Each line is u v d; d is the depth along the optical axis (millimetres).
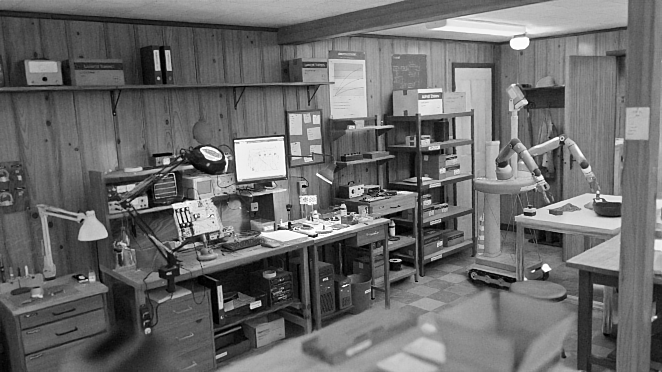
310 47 4722
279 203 4633
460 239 5825
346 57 5010
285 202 4676
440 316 1471
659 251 3233
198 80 4046
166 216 3752
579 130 5430
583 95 5413
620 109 8827
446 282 5115
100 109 3589
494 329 1633
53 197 3441
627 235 2729
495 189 4716
